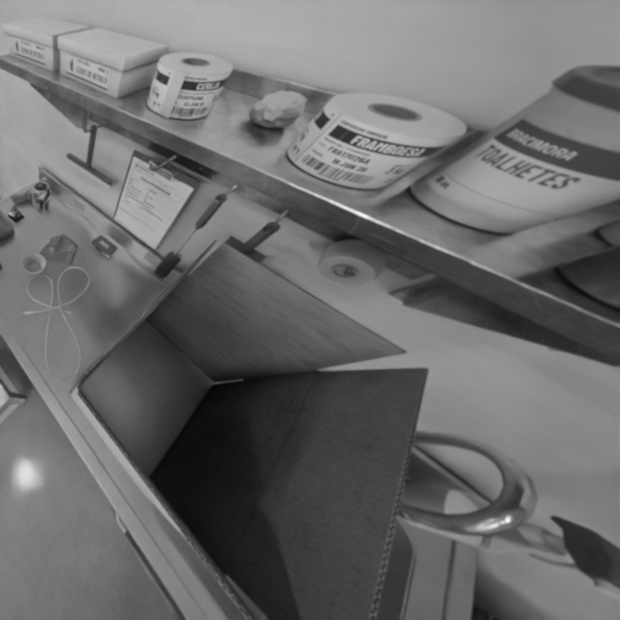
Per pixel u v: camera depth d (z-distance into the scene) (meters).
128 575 0.981
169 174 0.637
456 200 0.246
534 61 0.268
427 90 0.326
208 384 0.725
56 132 1.040
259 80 0.443
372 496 0.253
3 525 1.071
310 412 0.381
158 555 0.523
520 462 0.448
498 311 0.310
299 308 0.406
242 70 0.455
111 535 1.048
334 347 0.394
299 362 0.455
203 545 0.347
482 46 0.285
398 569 0.520
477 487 0.522
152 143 0.691
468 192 0.239
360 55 0.353
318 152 0.293
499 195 0.225
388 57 0.336
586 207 0.205
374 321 0.509
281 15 0.390
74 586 0.966
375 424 0.303
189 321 0.650
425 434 0.458
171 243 0.853
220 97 0.462
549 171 0.201
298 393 0.429
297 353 0.449
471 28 0.284
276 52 0.416
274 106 0.358
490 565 0.586
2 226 1.140
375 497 0.251
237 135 0.372
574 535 0.382
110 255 1.029
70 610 0.932
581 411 0.366
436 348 0.456
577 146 0.189
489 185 0.227
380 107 0.279
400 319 0.475
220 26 0.454
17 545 1.034
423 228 0.249
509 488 0.340
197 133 0.378
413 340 0.476
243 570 0.285
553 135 0.196
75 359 0.774
